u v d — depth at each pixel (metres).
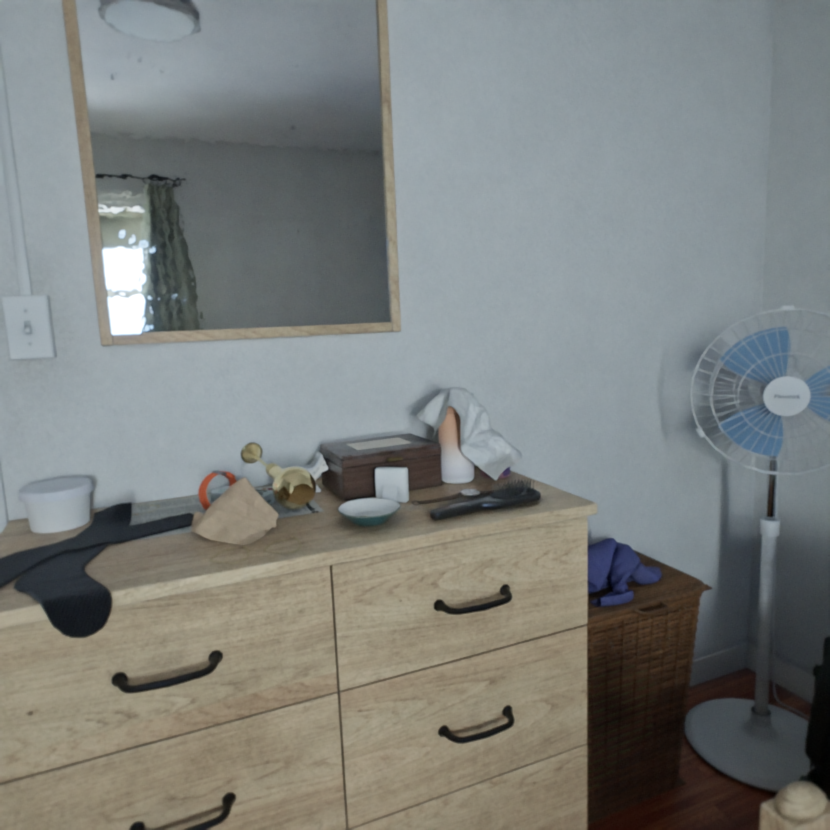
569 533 1.137
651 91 1.645
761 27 1.763
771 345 1.447
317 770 0.998
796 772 1.552
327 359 1.395
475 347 1.535
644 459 1.790
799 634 1.884
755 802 1.500
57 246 1.169
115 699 0.865
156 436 1.276
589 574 1.443
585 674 1.193
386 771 1.048
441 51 1.410
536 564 1.116
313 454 1.409
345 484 1.209
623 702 1.486
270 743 0.962
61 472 1.217
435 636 1.053
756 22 1.754
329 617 0.974
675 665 1.470
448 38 1.413
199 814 0.932
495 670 1.110
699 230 1.766
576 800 1.223
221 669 0.918
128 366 1.240
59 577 0.882
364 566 0.987
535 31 1.494
